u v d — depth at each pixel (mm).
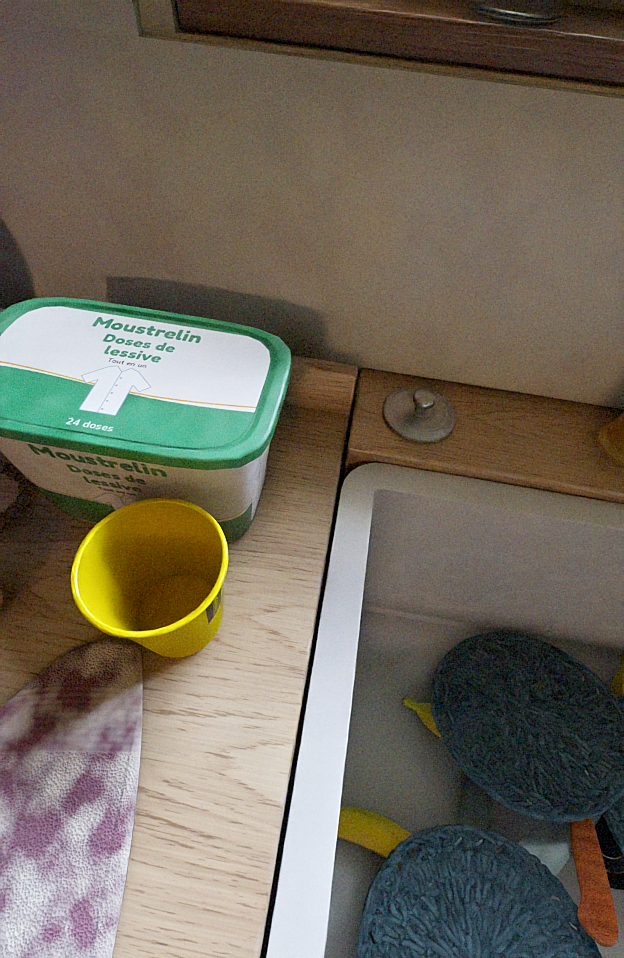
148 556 293
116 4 263
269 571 336
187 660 297
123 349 285
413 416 410
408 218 330
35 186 357
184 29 275
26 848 236
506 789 435
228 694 287
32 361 274
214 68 279
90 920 223
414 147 295
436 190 313
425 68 270
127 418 253
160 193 346
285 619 316
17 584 319
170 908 229
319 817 254
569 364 407
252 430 252
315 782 263
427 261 353
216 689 288
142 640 239
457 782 496
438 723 490
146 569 300
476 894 401
